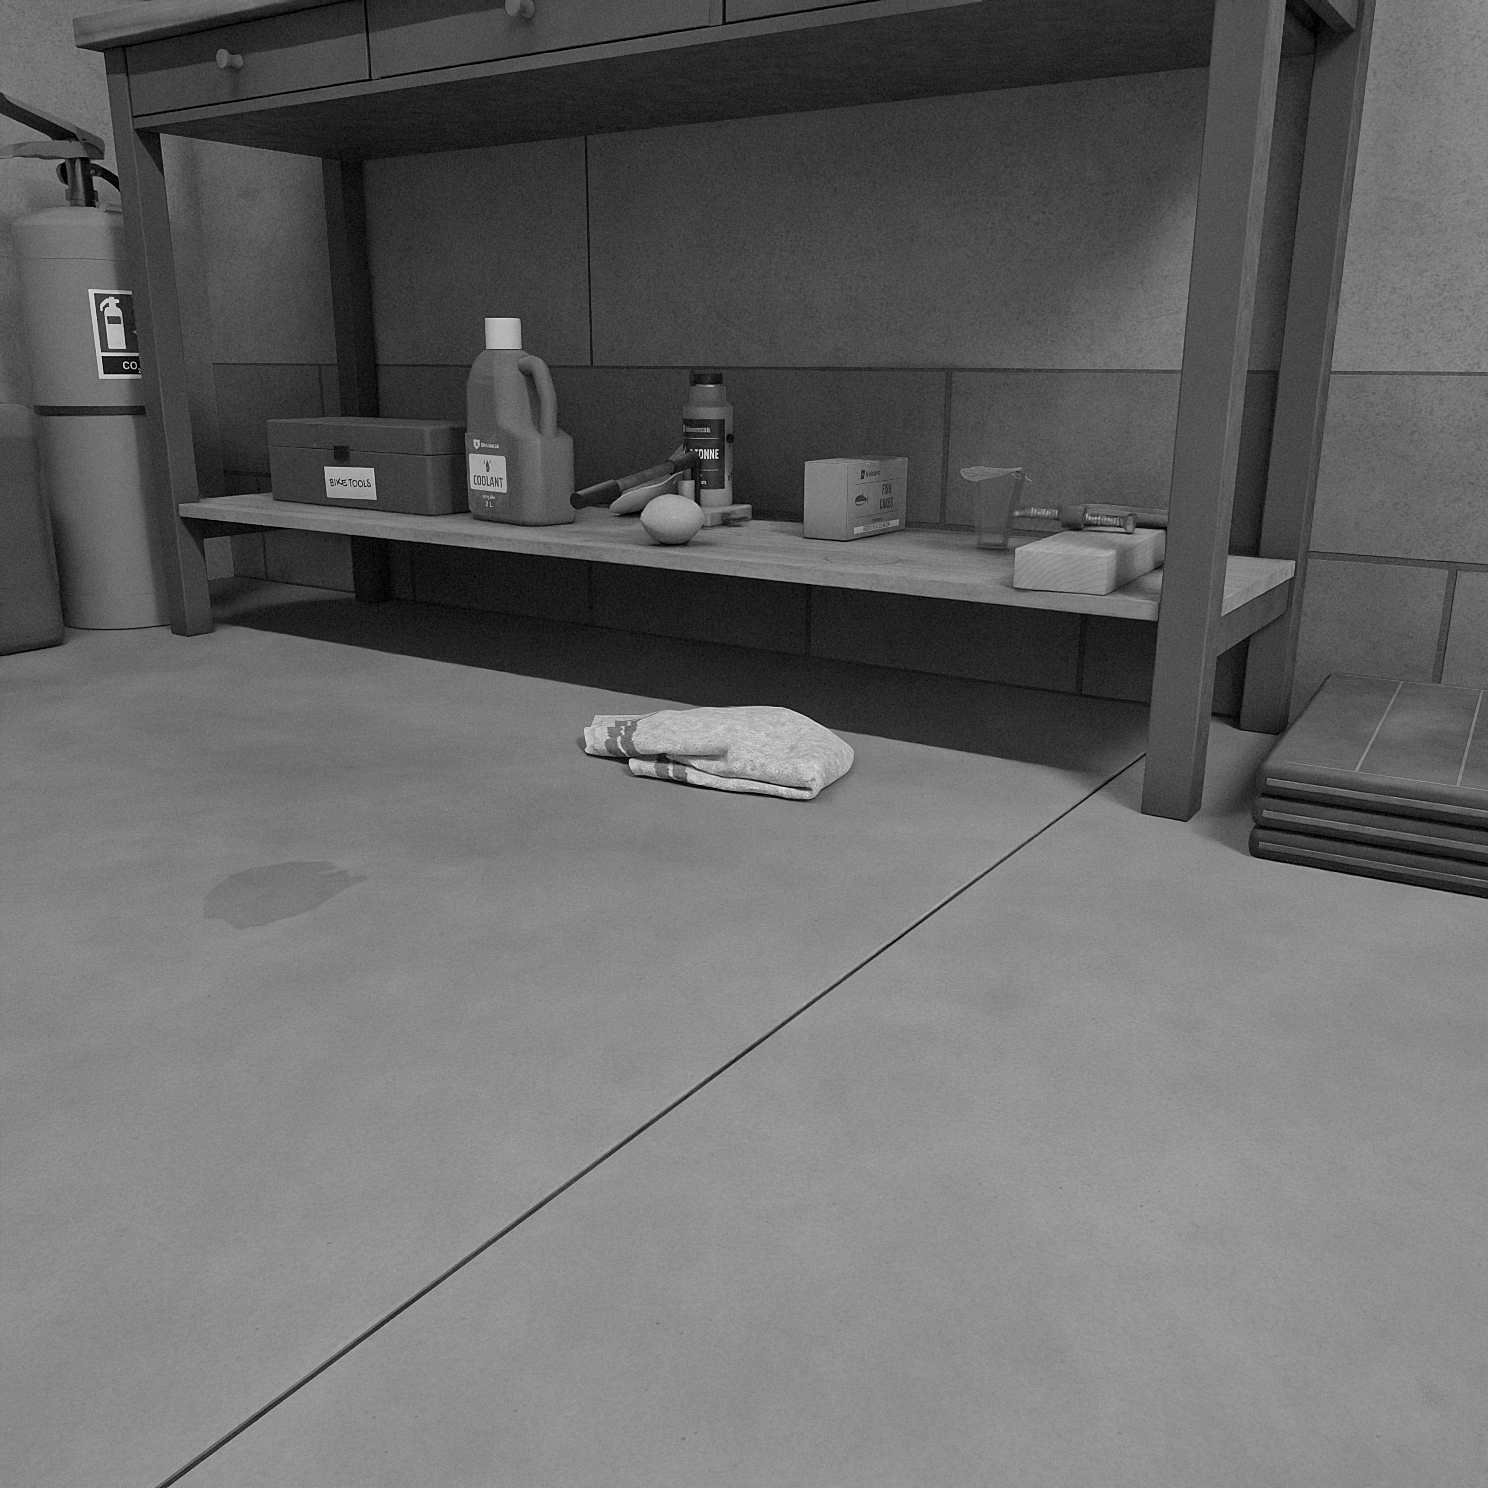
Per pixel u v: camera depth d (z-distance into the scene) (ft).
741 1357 1.867
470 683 5.742
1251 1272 2.046
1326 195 4.491
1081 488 5.354
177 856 3.734
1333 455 4.815
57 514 6.743
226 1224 2.148
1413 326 4.600
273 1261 2.061
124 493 6.697
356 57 5.189
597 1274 2.035
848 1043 2.727
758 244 5.927
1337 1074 2.616
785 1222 2.159
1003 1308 1.965
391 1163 2.313
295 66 5.379
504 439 5.633
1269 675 4.953
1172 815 4.061
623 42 4.518
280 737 4.911
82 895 3.460
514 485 5.651
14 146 6.254
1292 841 3.686
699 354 6.230
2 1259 2.063
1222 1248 2.101
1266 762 3.709
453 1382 1.819
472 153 6.700
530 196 6.562
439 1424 1.747
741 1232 2.134
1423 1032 2.782
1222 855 3.776
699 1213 2.181
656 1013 2.848
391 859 3.718
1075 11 3.932
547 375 5.572
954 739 4.923
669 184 6.109
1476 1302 1.982
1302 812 3.652
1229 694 5.216
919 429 5.683
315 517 5.974
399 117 5.705
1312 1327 1.929
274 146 6.500
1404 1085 2.577
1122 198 5.032
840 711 5.310
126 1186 2.246
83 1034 2.750
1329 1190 2.249
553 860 3.716
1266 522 4.836
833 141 5.620
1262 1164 2.321
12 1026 2.781
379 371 7.386
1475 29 4.313
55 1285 2.005
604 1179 2.271
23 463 6.142
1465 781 3.539
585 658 6.232
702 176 6.005
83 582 6.785
